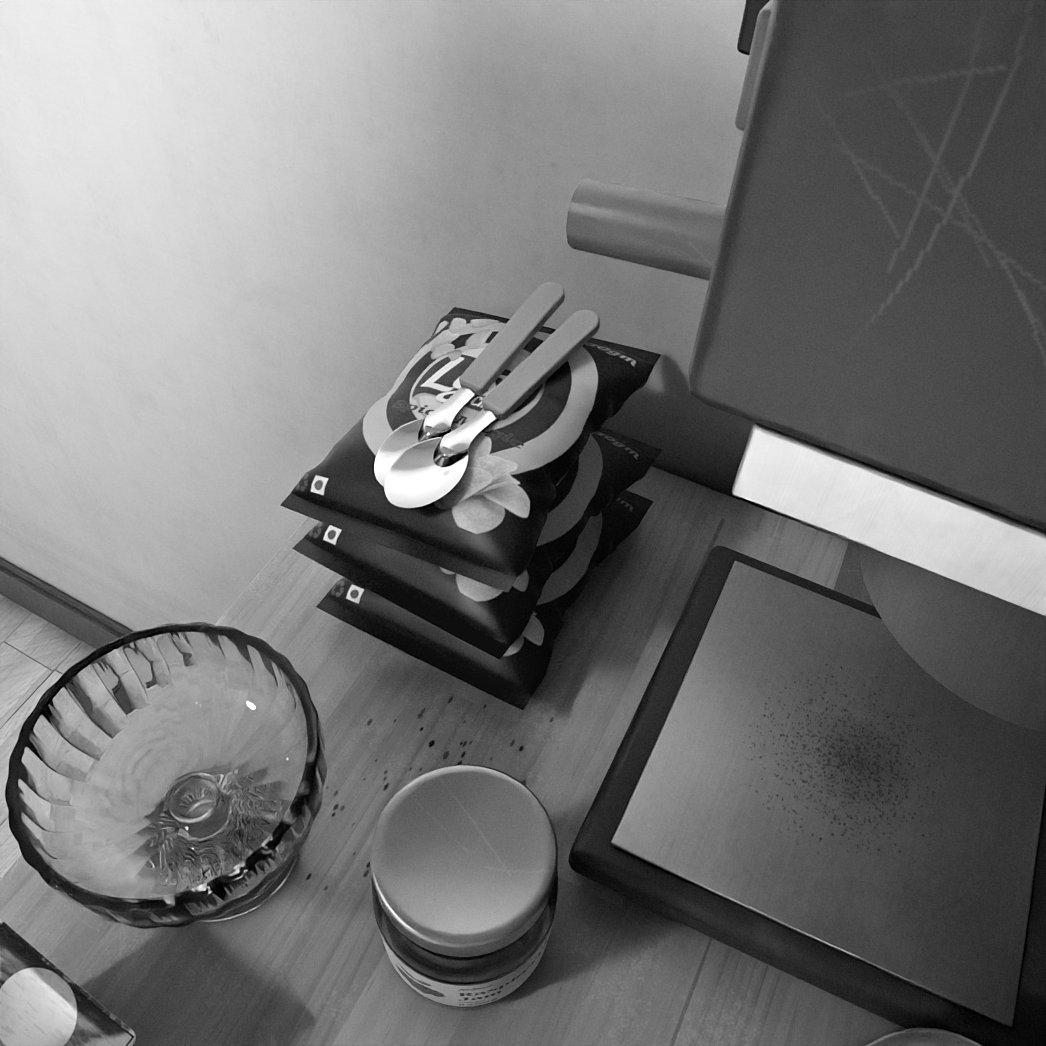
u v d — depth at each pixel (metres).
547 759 0.437
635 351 0.447
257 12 0.478
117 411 0.885
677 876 0.367
